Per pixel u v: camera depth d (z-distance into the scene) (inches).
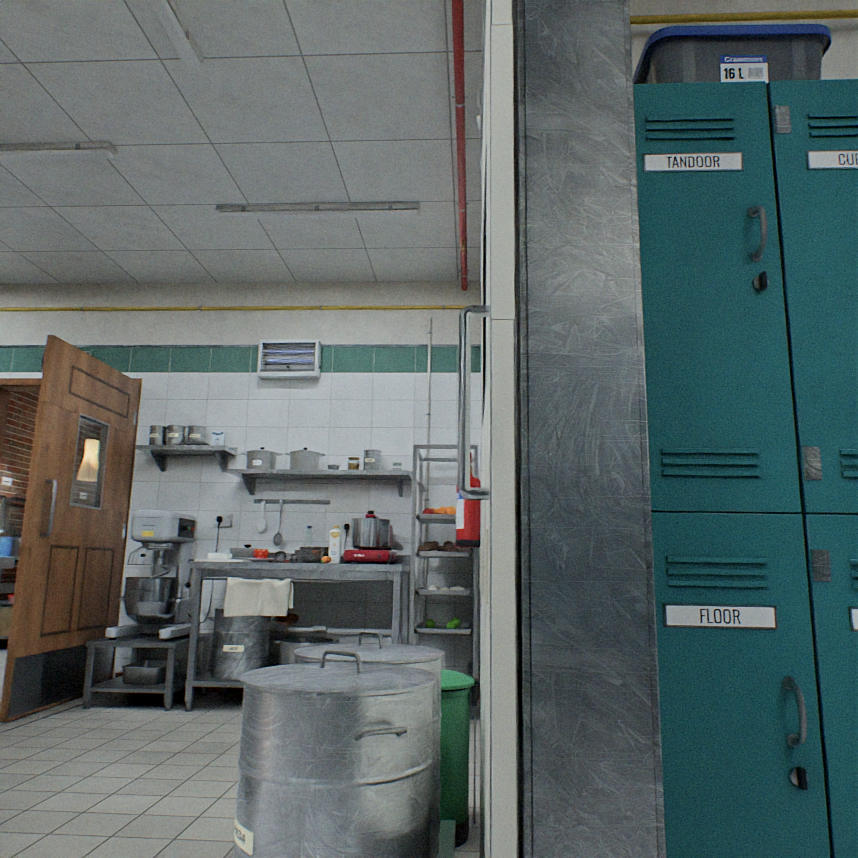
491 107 44.16
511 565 38.72
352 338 202.89
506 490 39.52
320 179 152.17
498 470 39.77
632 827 36.99
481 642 72.69
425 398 198.08
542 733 38.12
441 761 85.63
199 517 195.26
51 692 160.54
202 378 202.99
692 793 45.87
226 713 159.08
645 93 55.69
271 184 154.51
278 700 49.25
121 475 192.14
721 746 46.31
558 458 40.93
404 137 136.78
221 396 201.62
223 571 166.31
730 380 50.92
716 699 46.88
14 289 211.96
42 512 156.87
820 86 54.95
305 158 144.41
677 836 45.44
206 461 198.20
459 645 184.79
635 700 38.17
